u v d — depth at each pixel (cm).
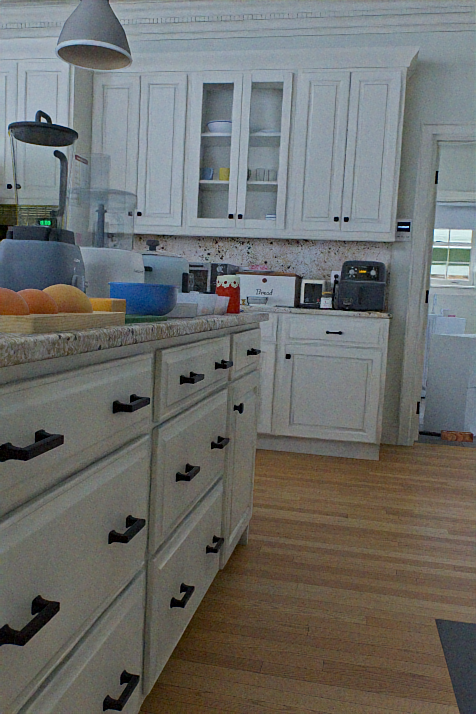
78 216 431.3
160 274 200.1
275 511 295.8
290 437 411.2
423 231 433.1
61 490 87.5
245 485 230.0
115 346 97.9
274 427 405.1
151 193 434.7
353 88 402.0
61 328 86.3
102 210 174.8
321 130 408.3
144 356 116.5
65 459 87.4
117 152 437.0
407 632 192.7
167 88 426.1
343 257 444.9
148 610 132.1
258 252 456.6
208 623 192.0
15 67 416.8
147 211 437.2
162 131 429.4
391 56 394.4
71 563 90.9
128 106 433.2
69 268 146.9
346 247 443.9
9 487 73.4
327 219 413.3
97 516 99.0
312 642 184.3
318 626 193.5
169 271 201.3
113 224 443.0
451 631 192.8
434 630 194.7
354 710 154.6
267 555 244.8
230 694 158.3
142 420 117.4
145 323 117.5
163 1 445.3
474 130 421.2
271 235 421.1
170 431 135.7
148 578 131.5
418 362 442.9
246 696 157.9
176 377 135.4
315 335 392.6
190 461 151.6
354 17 427.5
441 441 467.6
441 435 475.6
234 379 207.0
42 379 80.3
